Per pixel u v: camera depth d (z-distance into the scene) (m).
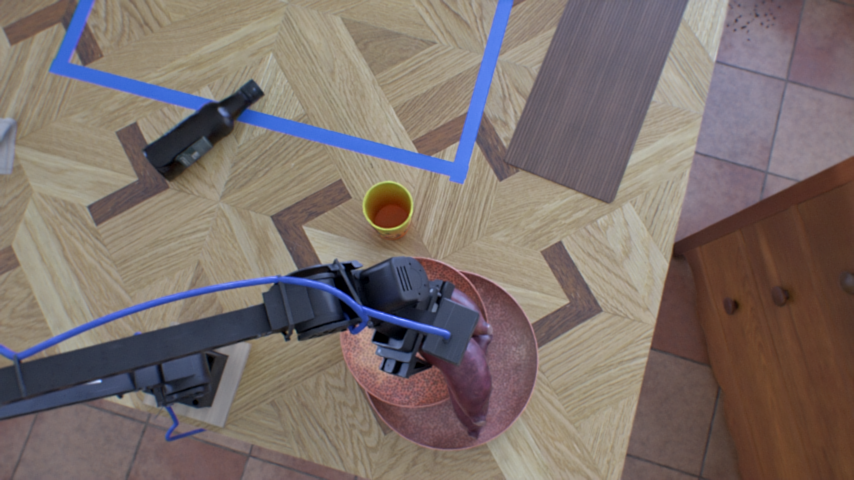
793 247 1.427
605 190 1.185
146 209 1.182
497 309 1.148
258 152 1.200
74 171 1.194
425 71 1.227
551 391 1.126
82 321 1.148
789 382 1.550
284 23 1.244
